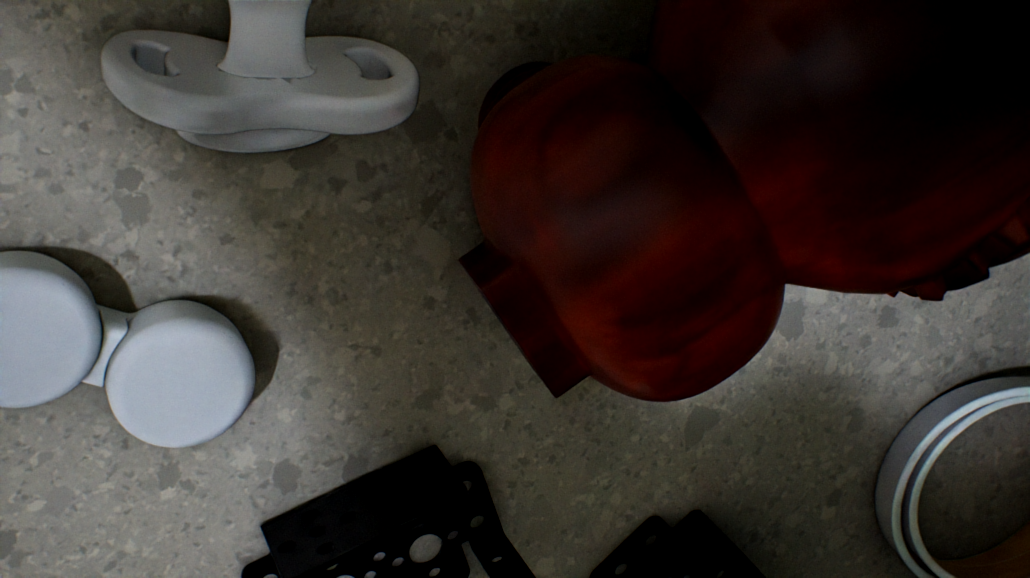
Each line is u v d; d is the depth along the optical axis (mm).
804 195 231
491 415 302
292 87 230
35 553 273
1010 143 231
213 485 282
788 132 224
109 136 251
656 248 223
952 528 369
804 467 343
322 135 252
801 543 351
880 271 241
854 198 229
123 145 252
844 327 332
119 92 221
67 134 248
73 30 243
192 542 285
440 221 282
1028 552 368
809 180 229
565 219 221
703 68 227
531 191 223
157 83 218
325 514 284
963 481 365
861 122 222
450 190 280
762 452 336
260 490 287
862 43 217
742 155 229
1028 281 350
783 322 325
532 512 316
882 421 347
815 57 218
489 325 295
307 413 285
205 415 259
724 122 227
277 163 264
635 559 329
